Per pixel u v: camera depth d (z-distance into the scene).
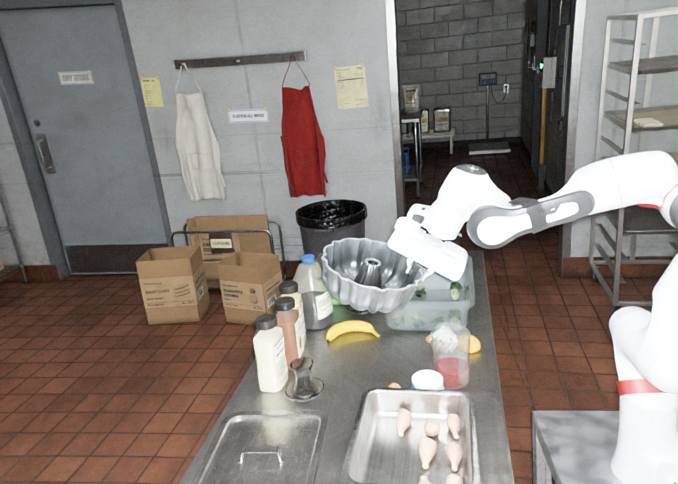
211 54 4.192
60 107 4.658
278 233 4.560
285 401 1.530
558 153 5.561
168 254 4.209
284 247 4.591
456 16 8.587
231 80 4.226
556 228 5.239
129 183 4.771
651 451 1.378
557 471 1.476
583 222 4.110
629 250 4.120
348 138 4.208
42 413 3.226
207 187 4.512
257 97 4.232
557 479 1.488
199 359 3.581
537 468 1.711
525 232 1.280
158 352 3.716
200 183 4.521
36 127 4.752
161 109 4.396
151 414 3.100
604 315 3.683
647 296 3.884
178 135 4.362
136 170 4.722
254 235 4.501
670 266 1.304
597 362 3.204
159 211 4.807
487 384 1.528
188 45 4.202
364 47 3.985
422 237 1.444
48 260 5.018
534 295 4.013
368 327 1.825
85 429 3.046
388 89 4.046
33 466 2.831
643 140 3.829
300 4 3.972
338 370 1.646
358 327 1.832
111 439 2.944
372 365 1.655
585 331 3.516
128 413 3.132
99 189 4.837
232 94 4.259
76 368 3.637
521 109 8.809
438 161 8.313
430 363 1.641
